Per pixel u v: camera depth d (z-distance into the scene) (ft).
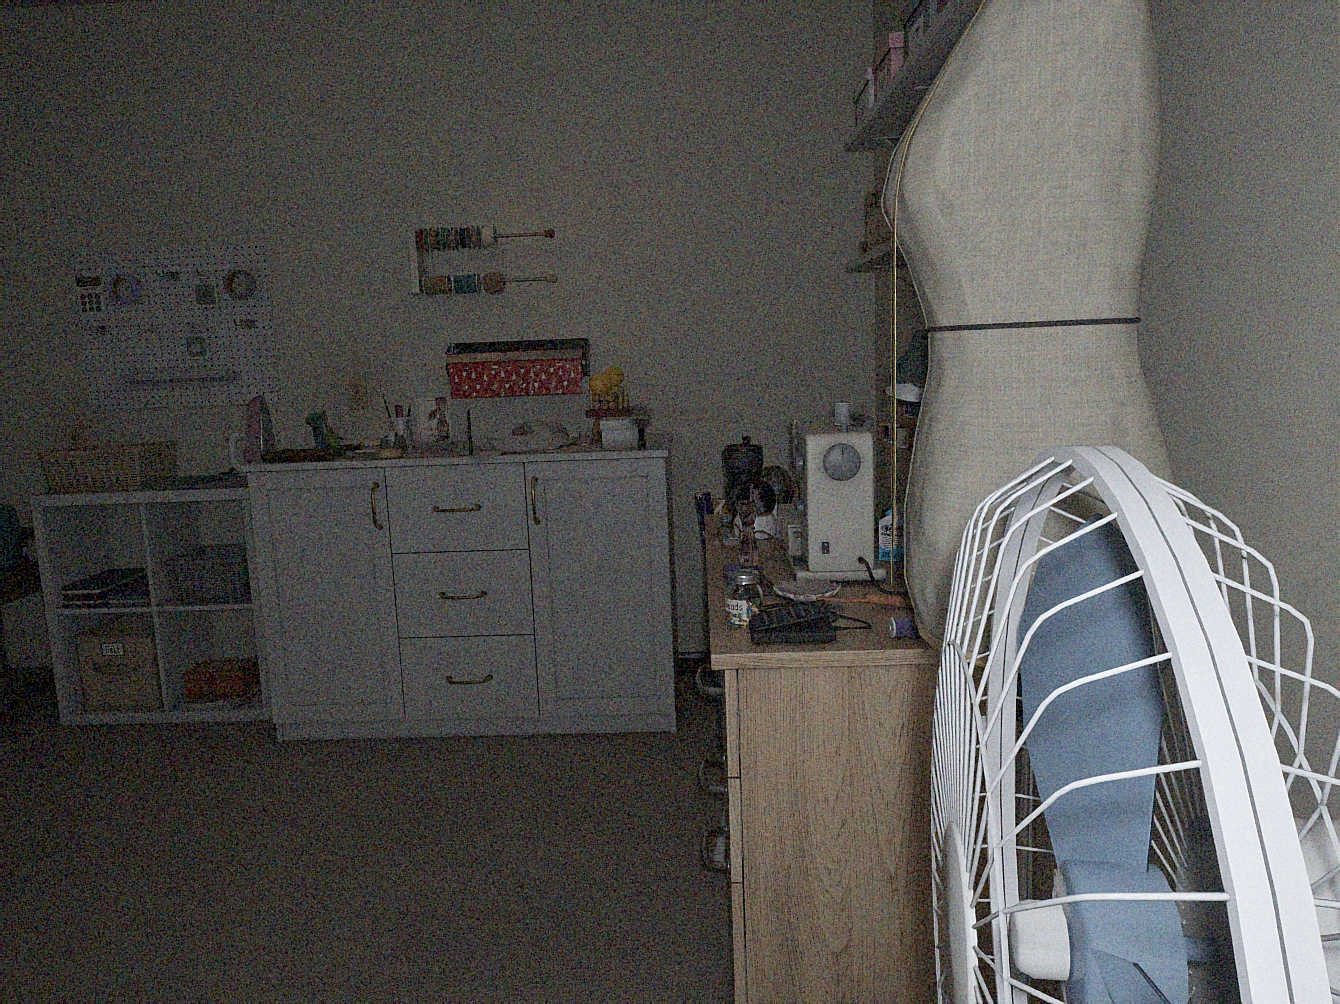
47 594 10.674
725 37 10.677
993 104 2.738
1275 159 3.397
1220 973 1.362
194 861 7.802
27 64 10.994
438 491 9.637
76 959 6.569
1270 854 0.783
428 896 7.161
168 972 6.388
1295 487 3.346
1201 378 3.946
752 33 10.661
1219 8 3.720
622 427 9.762
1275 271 3.419
